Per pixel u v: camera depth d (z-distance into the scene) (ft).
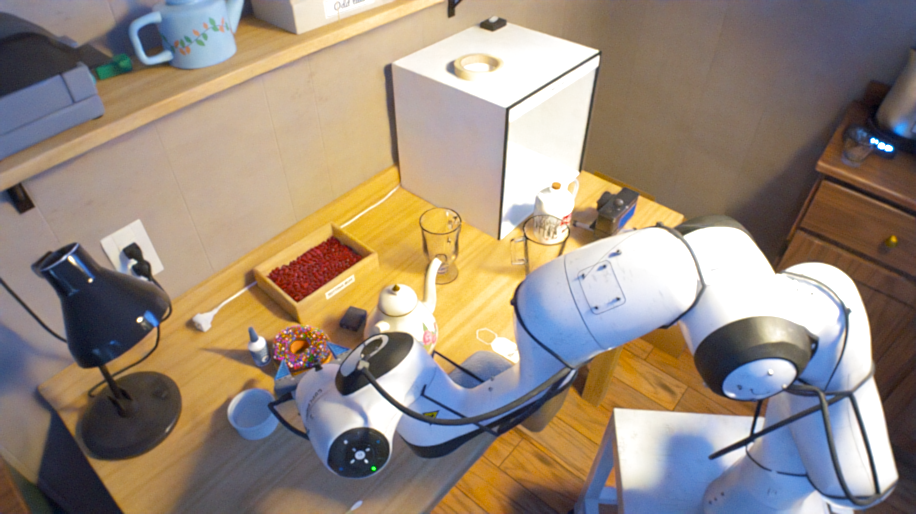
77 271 1.926
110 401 2.928
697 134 6.136
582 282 1.760
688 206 6.710
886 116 4.199
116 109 2.109
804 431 2.176
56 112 1.912
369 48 3.635
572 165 4.597
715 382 1.687
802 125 5.311
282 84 3.244
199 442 2.840
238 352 3.271
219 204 3.287
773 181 5.818
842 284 1.782
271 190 3.551
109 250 2.844
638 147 6.749
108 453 2.722
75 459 3.255
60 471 3.201
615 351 5.116
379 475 2.721
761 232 6.225
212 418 2.945
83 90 1.946
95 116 2.025
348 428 1.955
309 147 3.634
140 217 2.921
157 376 3.065
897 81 4.116
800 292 1.813
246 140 3.231
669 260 1.678
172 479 2.687
